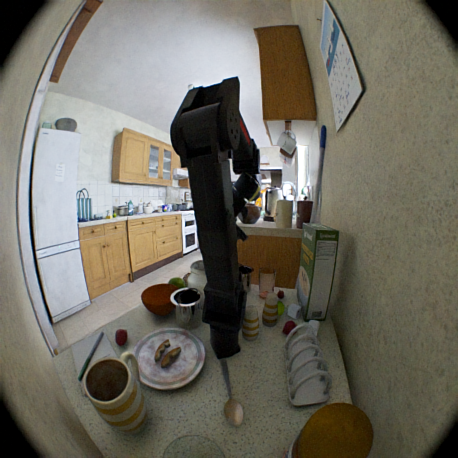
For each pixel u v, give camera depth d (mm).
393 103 116
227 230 228
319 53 402
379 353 148
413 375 59
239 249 925
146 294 416
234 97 180
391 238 173
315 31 348
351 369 222
